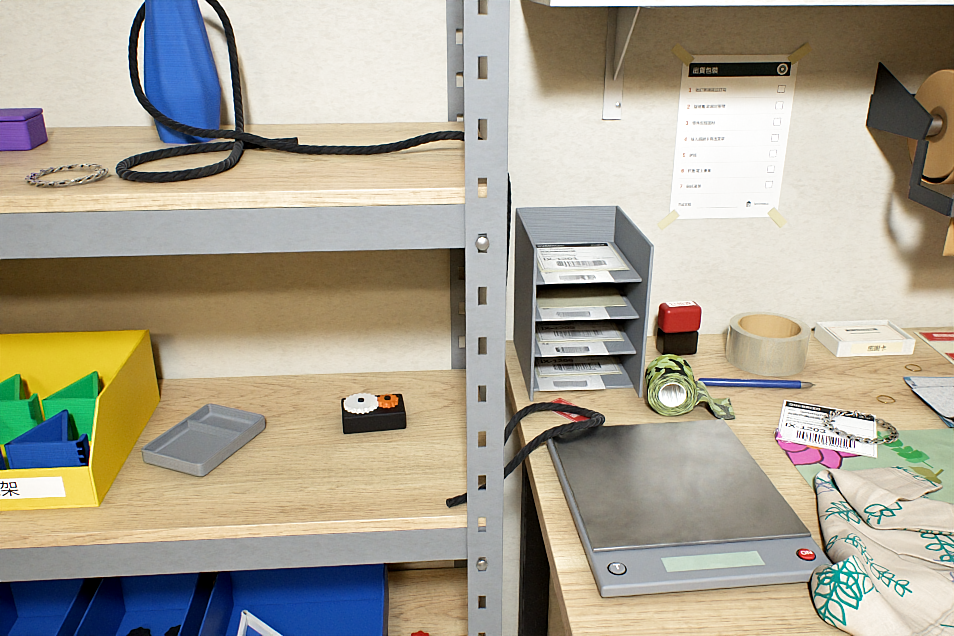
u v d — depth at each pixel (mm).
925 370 1083
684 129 1088
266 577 1210
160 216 725
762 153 1108
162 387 1129
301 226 737
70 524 851
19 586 1185
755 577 696
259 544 859
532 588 1254
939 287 1204
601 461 847
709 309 1190
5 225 718
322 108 1046
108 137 953
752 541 737
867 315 1212
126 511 872
